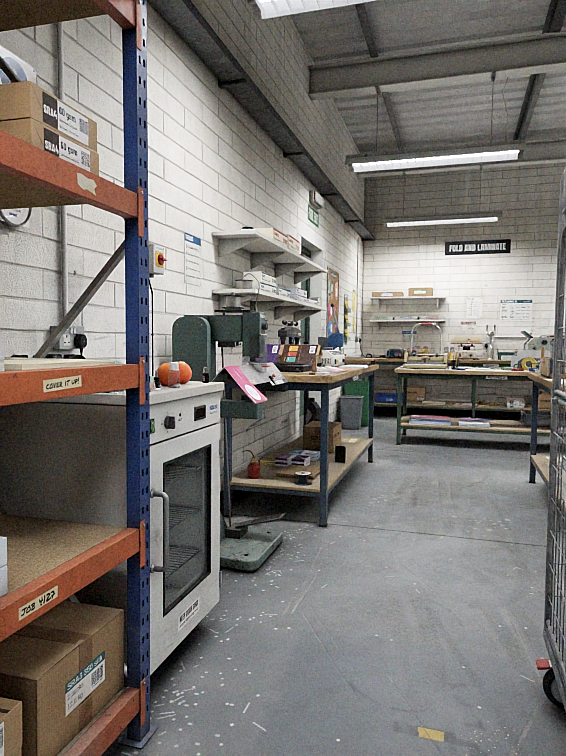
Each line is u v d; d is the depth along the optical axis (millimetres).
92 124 1356
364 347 8911
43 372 1145
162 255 2703
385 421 7879
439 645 2058
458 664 1939
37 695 1224
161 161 2853
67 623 1459
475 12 4813
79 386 1254
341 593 2471
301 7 2887
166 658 1957
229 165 3681
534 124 7234
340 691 1782
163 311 2908
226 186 3643
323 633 2132
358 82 5387
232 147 3723
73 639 1379
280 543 3073
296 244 4278
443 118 7052
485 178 8283
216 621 2215
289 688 1795
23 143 1079
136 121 1451
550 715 1684
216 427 2103
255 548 2828
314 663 1934
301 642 2067
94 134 1365
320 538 3157
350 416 7093
